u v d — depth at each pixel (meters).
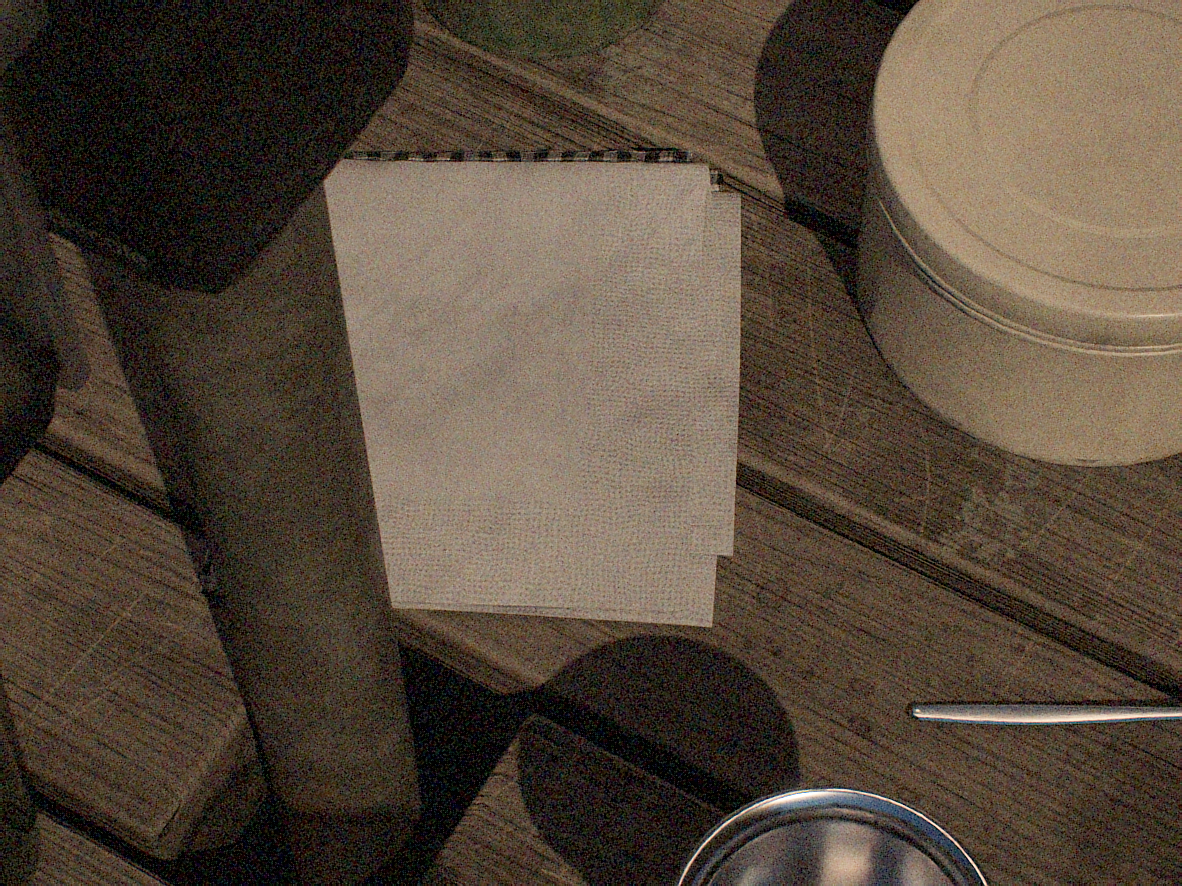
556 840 0.674
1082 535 0.720
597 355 0.743
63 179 0.416
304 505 0.534
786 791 0.572
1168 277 0.674
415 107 0.803
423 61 0.812
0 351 0.418
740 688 0.697
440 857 0.673
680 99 0.803
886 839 0.576
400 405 0.735
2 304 0.423
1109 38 0.716
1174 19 0.720
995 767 0.684
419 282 0.758
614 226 0.765
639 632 0.706
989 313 0.684
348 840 0.677
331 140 0.432
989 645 0.703
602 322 0.749
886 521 0.724
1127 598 0.710
